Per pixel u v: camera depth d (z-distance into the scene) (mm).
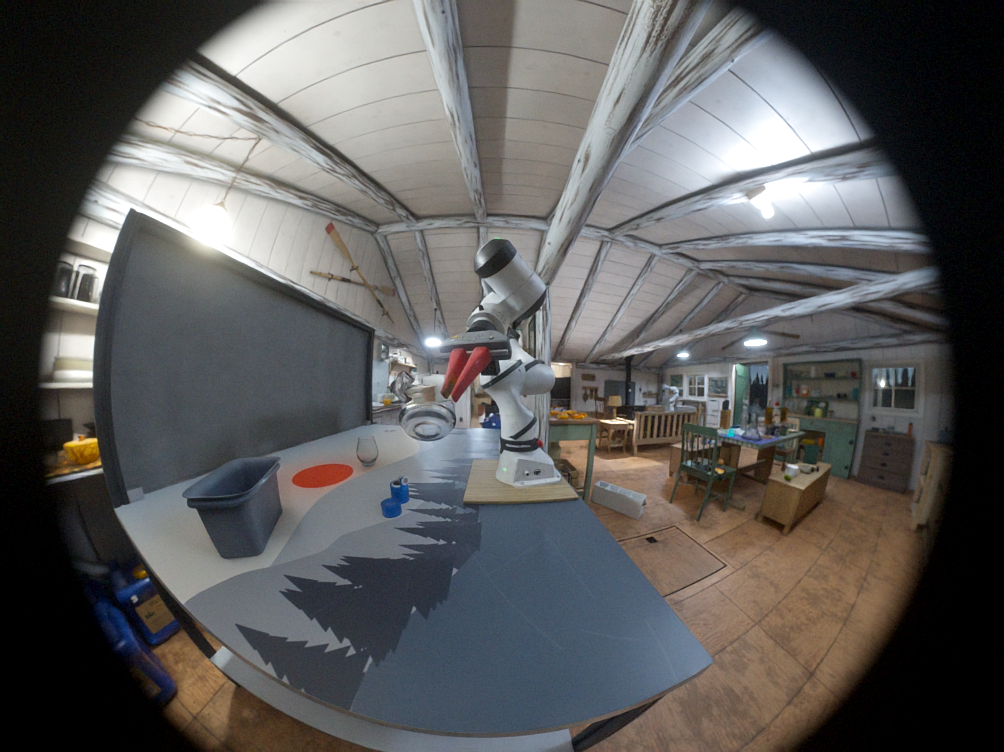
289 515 305
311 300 774
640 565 932
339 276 1751
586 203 629
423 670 110
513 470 583
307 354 841
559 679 104
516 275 360
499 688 98
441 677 106
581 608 192
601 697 77
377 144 690
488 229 2407
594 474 2496
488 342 337
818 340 1207
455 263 2917
